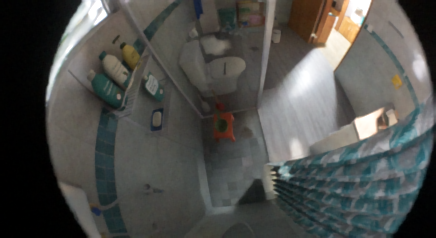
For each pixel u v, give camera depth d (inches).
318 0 49.13
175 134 32.97
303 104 64.89
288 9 91.09
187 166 35.53
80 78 4.59
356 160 8.58
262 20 95.42
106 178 7.53
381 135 4.74
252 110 62.77
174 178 26.07
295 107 64.38
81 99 5.26
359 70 48.06
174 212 19.95
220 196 46.73
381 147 4.28
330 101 64.85
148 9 17.47
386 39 17.77
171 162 27.14
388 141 3.71
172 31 35.00
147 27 19.52
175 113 35.37
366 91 46.42
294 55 82.12
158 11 22.69
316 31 76.41
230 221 28.41
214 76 53.30
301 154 54.08
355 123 24.77
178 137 34.47
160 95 23.37
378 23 17.37
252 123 59.98
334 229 8.86
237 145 56.05
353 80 55.95
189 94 51.00
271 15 20.25
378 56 29.04
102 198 5.13
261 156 53.40
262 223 24.08
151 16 19.91
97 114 8.44
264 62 34.29
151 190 14.23
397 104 22.85
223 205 44.90
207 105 61.62
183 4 43.85
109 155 9.62
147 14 17.84
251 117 61.27
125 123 14.56
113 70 9.80
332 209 10.29
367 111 48.04
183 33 47.12
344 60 58.81
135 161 15.02
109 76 9.84
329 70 75.77
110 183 7.91
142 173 15.79
